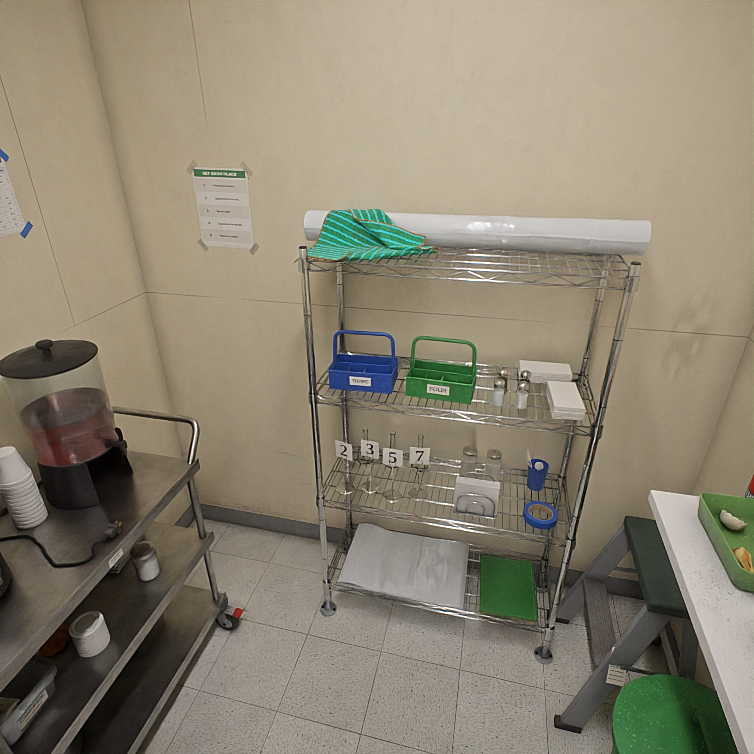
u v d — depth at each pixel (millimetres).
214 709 1764
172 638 1824
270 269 1883
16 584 1249
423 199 1635
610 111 1406
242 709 1764
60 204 1625
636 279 1233
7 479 1343
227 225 1845
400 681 1846
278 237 1817
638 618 1460
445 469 2097
